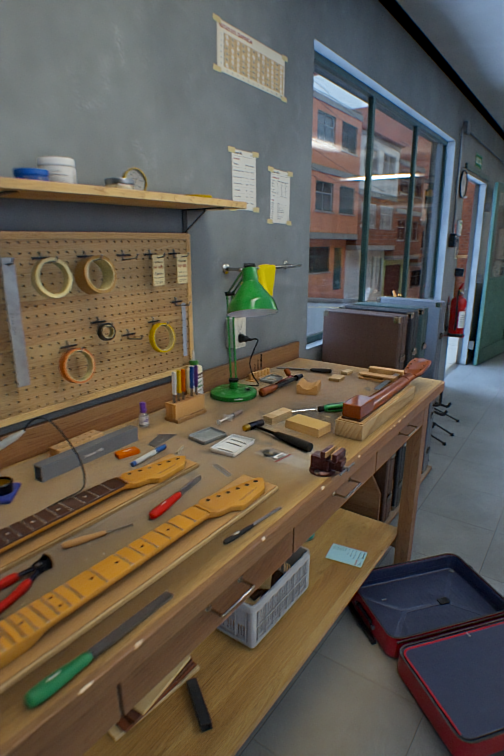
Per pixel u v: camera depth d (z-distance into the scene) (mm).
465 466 3115
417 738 1368
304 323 2292
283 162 1933
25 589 724
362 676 1585
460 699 1392
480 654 1550
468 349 5727
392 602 1892
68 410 1296
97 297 1285
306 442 1241
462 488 2833
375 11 2385
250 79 1681
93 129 1214
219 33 1517
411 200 3437
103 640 635
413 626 1767
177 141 1454
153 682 751
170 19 1349
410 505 1993
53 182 957
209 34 1483
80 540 852
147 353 1468
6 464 1153
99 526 913
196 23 1431
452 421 3911
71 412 1305
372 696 1510
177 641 786
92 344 1297
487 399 4462
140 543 803
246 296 1297
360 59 2332
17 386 1098
